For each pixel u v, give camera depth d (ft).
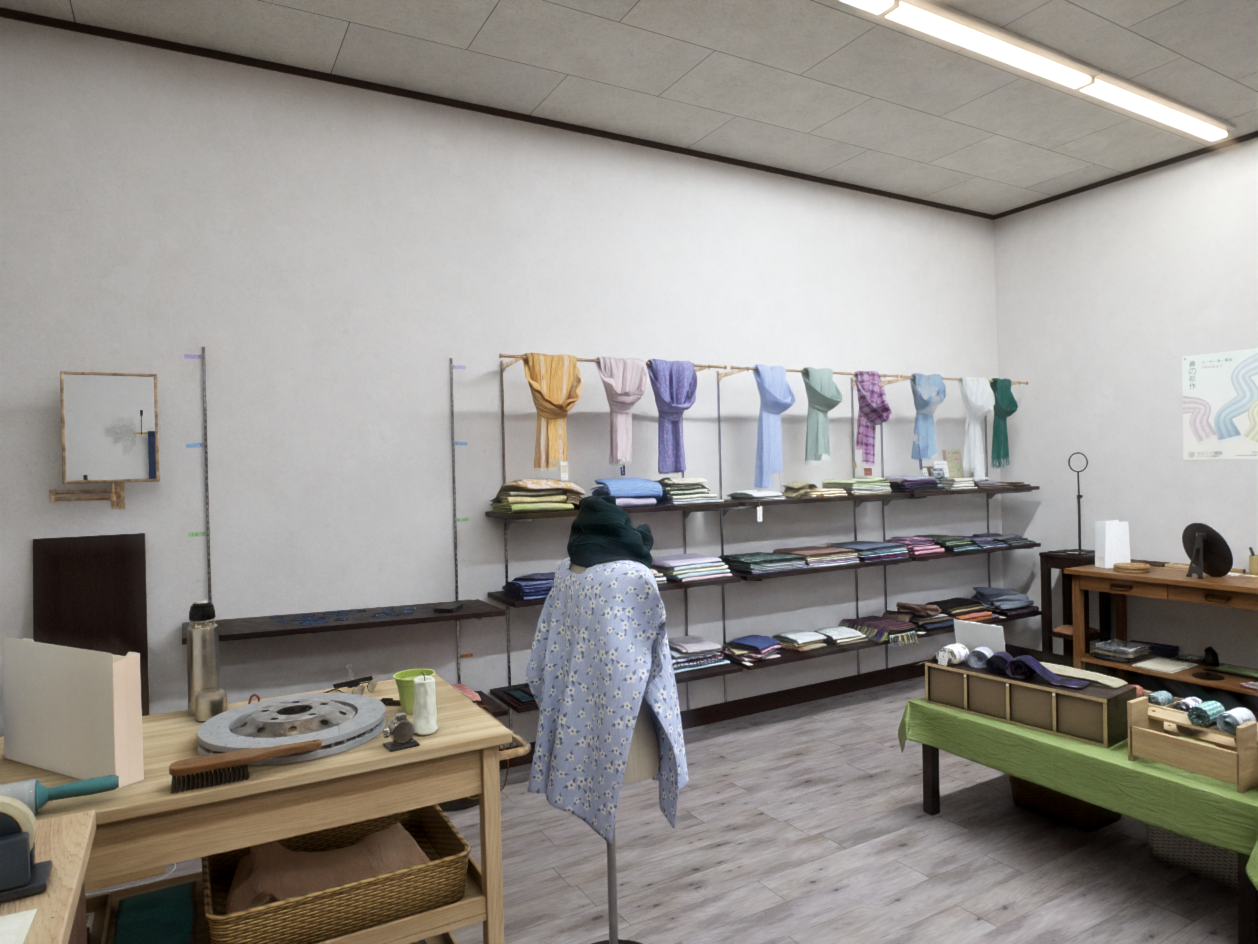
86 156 9.610
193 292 10.175
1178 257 14.811
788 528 15.049
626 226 13.373
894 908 8.056
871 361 16.190
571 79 11.361
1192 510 14.706
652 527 13.558
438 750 5.187
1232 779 7.247
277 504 10.645
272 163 10.656
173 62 10.081
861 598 15.974
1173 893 8.147
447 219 11.847
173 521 10.036
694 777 11.634
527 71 11.097
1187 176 14.635
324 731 5.180
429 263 11.706
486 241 12.146
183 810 4.549
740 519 14.488
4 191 9.204
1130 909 7.887
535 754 7.029
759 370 13.616
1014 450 17.884
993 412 18.108
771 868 8.938
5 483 9.185
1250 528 13.891
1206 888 8.216
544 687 7.062
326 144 11.003
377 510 11.296
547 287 12.642
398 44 10.293
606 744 6.444
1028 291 17.494
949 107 12.532
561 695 7.099
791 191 15.187
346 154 11.135
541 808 10.690
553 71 11.116
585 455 12.942
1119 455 15.856
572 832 9.958
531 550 12.455
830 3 9.606
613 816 6.432
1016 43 10.476
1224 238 14.135
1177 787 7.471
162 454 9.985
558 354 12.724
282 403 10.690
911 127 13.265
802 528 15.221
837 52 10.772
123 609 9.587
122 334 9.783
